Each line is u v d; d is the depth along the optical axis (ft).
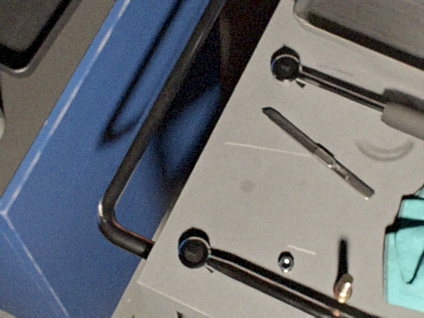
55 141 3.461
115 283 5.311
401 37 3.530
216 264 3.218
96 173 4.137
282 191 3.362
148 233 5.575
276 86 3.507
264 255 3.281
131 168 3.501
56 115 3.421
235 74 6.669
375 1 3.585
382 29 3.543
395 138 3.427
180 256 3.232
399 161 3.396
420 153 3.405
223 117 3.466
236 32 6.786
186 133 5.438
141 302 6.108
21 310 5.220
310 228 3.313
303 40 3.572
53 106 3.421
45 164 3.502
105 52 3.572
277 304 3.220
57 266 4.159
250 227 3.317
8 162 3.345
